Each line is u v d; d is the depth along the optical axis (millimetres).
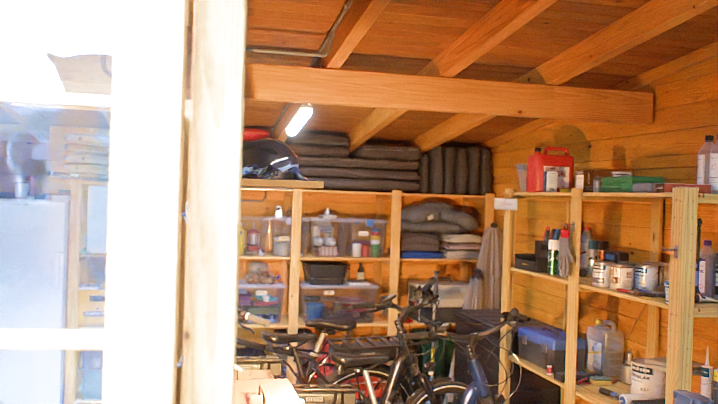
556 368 3830
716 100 3262
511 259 4262
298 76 3236
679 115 3505
